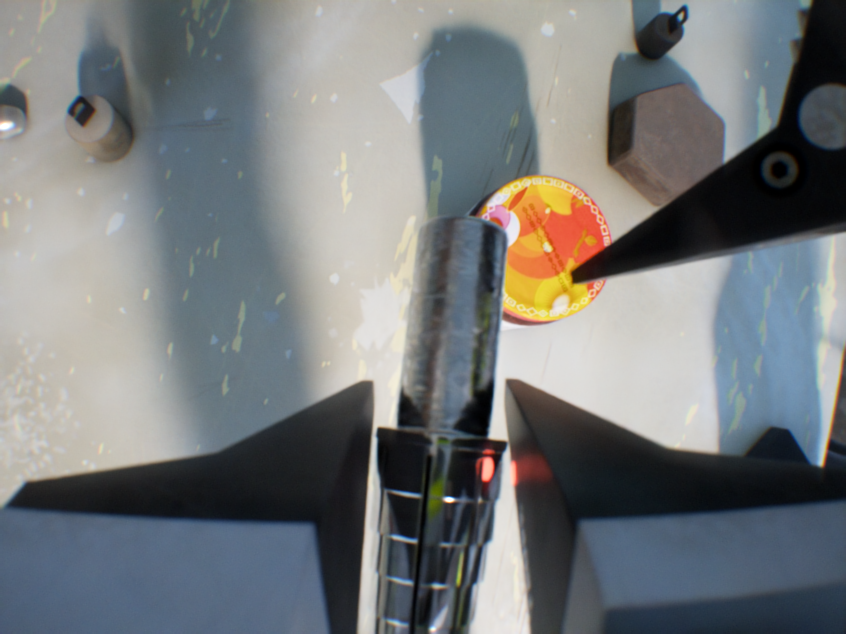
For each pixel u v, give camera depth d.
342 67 0.400
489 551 0.399
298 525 0.059
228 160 0.385
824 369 0.447
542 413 0.096
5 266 0.360
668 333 0.426
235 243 0.384
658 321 0.426
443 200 0.406
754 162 0.088
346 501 0.080
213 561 0.054
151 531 0.057
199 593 0.050
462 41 0.413
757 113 0.449
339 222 0.395
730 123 0.444
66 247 0.367
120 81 0.376
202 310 0.379
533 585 0.084
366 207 0.398
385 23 0.406
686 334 0.429
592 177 0.423
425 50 0.409
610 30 0.432
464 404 0.108
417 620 0.100
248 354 0.382
